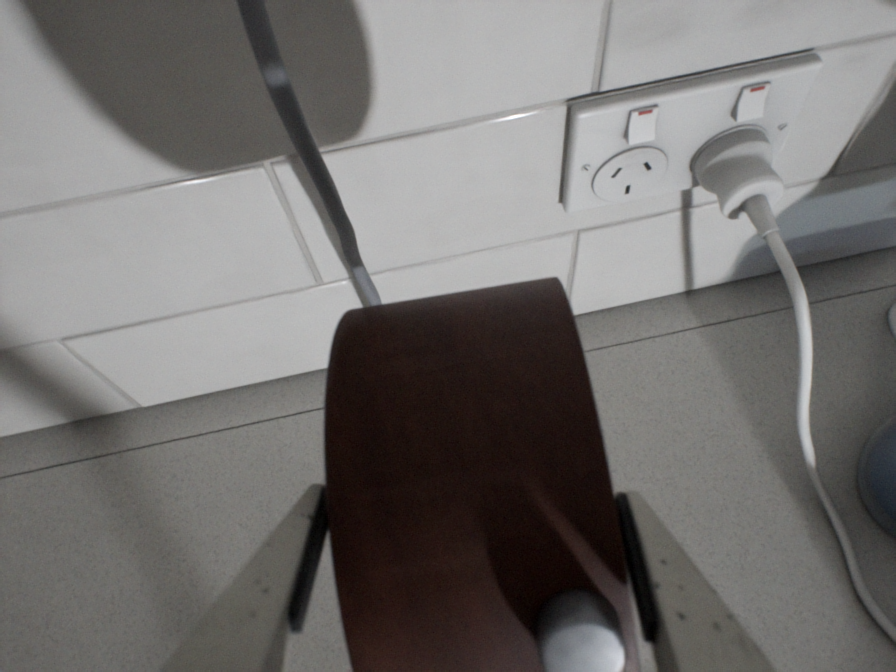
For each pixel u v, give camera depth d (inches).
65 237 13.19
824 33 12.57
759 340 19.19
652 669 15.71
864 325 19.18
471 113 12.52
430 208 14.55
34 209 12.55
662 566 5.02
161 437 19.13
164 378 18.35
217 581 17.26
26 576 17.66
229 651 4.37
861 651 15.60
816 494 17.21
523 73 11.98
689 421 18.28
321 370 19.72
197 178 12.62
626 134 13.18
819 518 16.95
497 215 15.20
